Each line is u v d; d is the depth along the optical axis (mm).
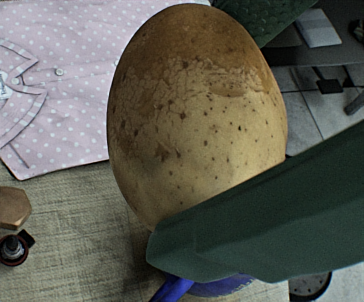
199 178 143
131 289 457
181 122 147
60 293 436
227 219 109
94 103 544
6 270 434
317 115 1954
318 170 86
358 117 2022
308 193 86
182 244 127
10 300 420
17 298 422
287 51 1544
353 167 78
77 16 602
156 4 639
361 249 91
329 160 84
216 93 152
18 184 483
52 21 586
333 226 85
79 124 519
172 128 147
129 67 164
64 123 517
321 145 90
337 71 2143
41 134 509
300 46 1577
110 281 456
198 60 155
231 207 109
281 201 93
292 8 176
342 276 1576
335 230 87
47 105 531
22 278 434
